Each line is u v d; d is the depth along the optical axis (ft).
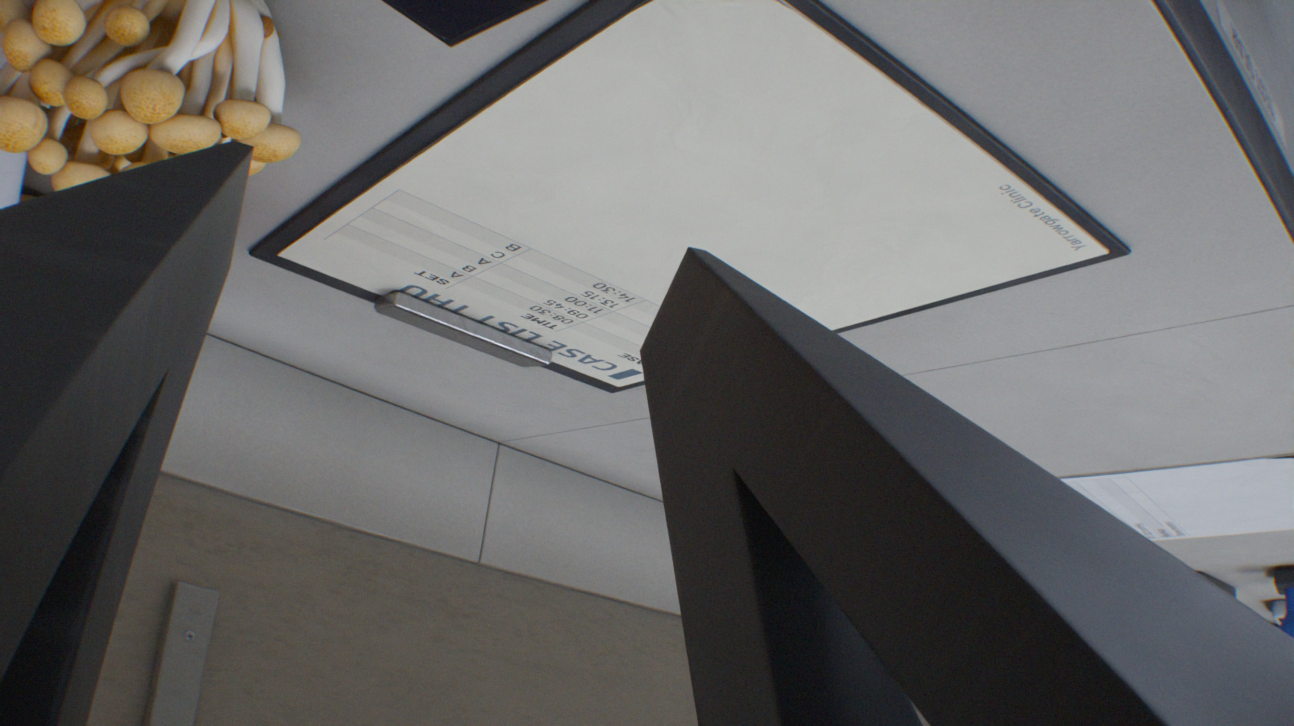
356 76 1.160
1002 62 0.997
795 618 0.217
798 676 0.209
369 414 2.311
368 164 1.333
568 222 1.404
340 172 1.377
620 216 1.371
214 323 2.008
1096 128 1.072
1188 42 0.920
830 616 0.221
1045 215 1.229
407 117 1.232
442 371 2.106
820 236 1.356
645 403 2.137
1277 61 1.649
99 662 0.182
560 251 1.491
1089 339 1.578
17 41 0.846
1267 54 1.570
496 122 1.193
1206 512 2.412
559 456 2.615
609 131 1.185
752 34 0.993
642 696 2.829
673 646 2.945
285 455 2.148
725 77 1.063
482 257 1.542
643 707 2.825
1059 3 0.903
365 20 1.060
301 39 1.102
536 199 1.354
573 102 1.138
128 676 1.875
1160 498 2.337
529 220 1.412
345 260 1.612
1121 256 1.302
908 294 1.481
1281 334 1.464
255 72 0.966
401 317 1.744
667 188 1.289
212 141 0.926
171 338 0.187
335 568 2.244
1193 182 1.135
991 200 1.216
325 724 2.157
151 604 1.937
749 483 0.225
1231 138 1.043
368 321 1.892
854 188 1.234
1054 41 0.954
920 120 1.087
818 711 0.207
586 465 2.665
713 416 0.242
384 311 1.729
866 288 1.481
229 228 0.226
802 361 0.213
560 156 1.248
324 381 2.243
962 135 1.103
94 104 0.849
